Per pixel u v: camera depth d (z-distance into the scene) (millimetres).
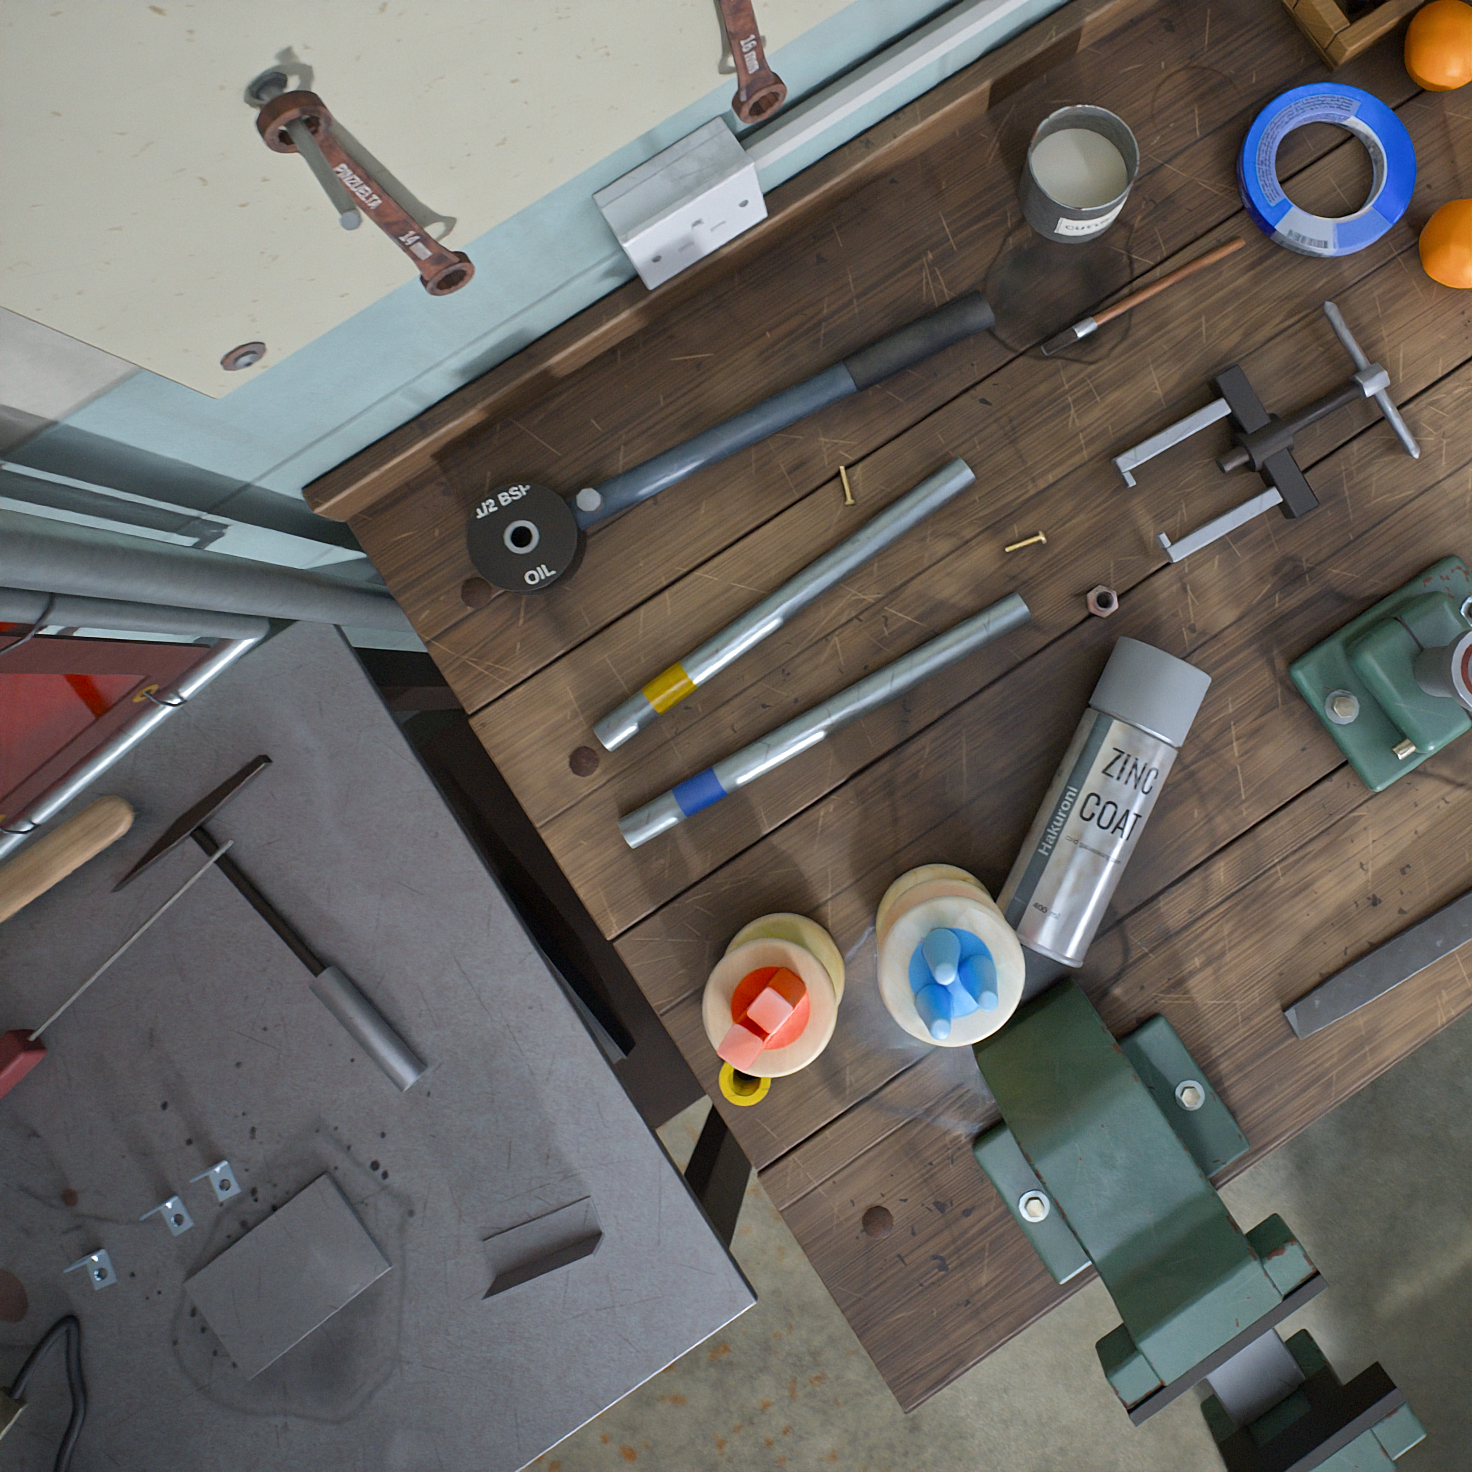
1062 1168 791
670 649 932
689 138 772
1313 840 922
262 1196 982
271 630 1130
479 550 904
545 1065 995
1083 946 860
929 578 940
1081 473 950
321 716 1023
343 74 507
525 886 1588
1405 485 951
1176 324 963
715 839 918
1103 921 914
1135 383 958
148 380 660
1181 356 961
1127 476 926
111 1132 986
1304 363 961
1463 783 927
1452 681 802
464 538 940
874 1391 1719
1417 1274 1742
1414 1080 1771
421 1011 998
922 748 926
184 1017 996
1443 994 910
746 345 958
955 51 901
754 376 956
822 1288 1733
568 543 906
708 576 939
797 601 917
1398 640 888
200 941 1003
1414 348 963
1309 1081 903
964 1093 900
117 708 805
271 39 467
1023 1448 1713
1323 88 965
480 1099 992
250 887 998
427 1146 987
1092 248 970
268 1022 996
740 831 918
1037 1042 856
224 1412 965
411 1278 976
